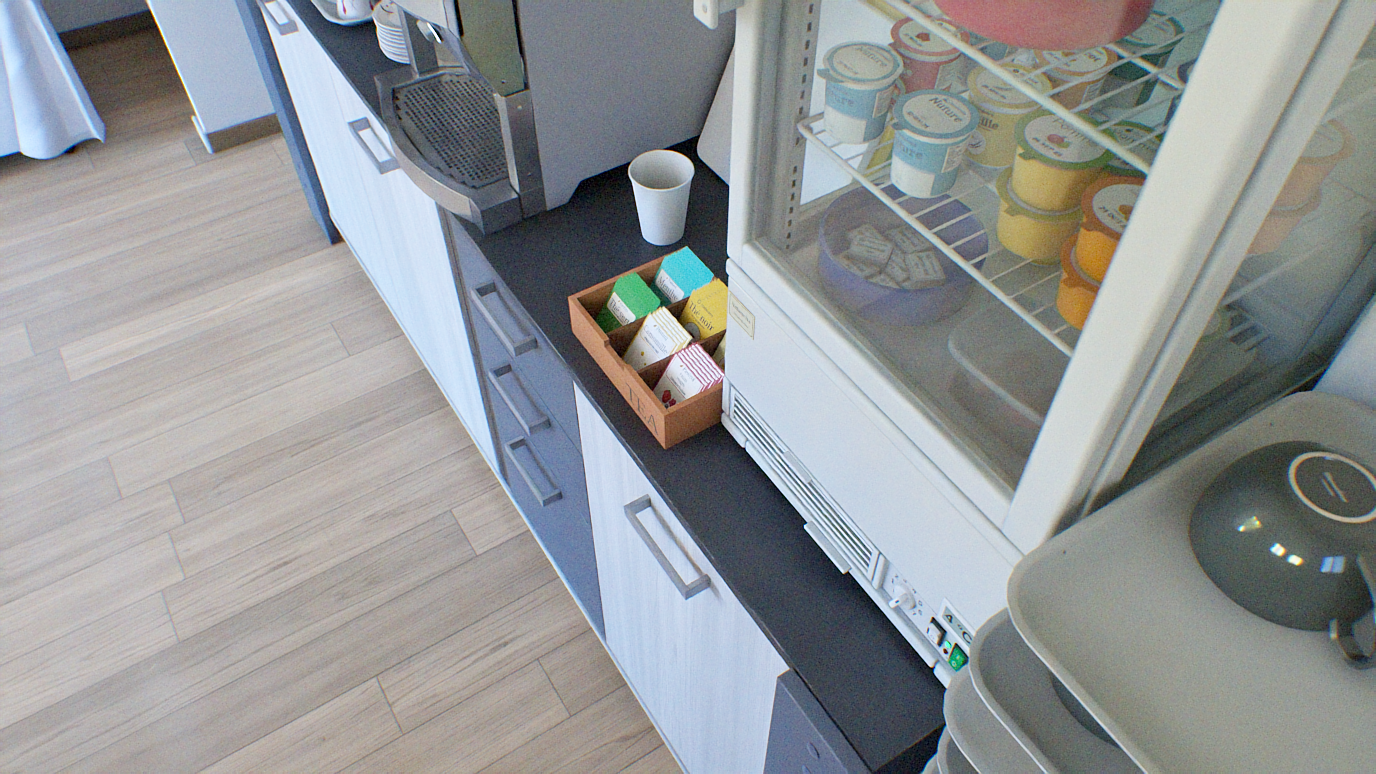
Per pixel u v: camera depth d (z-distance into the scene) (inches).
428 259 72.16
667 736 69.53
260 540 85.06
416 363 97.83
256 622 80.21
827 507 42.76
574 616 80.41
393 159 66.75
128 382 96.36
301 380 96.47
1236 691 26.62
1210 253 23.10
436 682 76.91
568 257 57.16
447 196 58.92
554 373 55.37
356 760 73.16
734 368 44.99
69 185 115.30
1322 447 27.83
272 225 110.91
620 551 59.26
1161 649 27.37
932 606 38.45
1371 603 26.97
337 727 74.72
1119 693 26.57
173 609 80.99
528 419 65.83
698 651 53.62
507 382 66.64
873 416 36.01
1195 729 25.96
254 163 117.94
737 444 48.59
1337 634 27.18
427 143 61.21
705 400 47.54
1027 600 28.04
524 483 76.25
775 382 42.03
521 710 75.47
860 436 37.75
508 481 82.53
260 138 121.04
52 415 93.80
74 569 83.38
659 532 50.65
